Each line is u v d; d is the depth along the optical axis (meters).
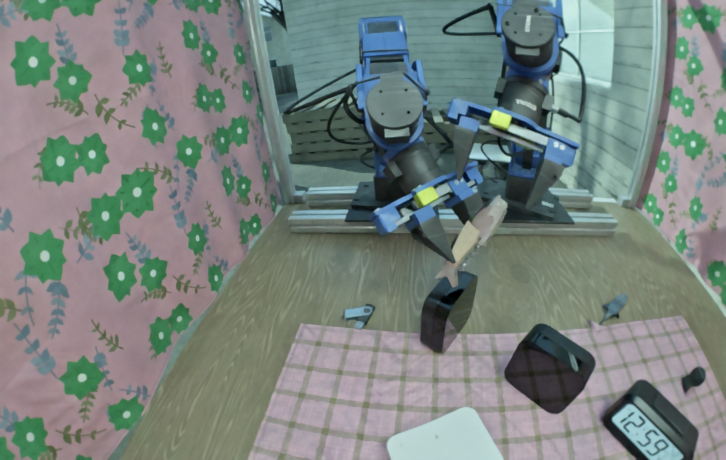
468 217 0.329
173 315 0.434
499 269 0.500
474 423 0.267
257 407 0.335
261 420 0.319
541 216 0.541
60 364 0.210
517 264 0.503
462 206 0.330
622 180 1.476
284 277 0.559
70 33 0.190
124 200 0.333
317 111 3.214
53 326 0.207
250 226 0.680
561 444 0.229
